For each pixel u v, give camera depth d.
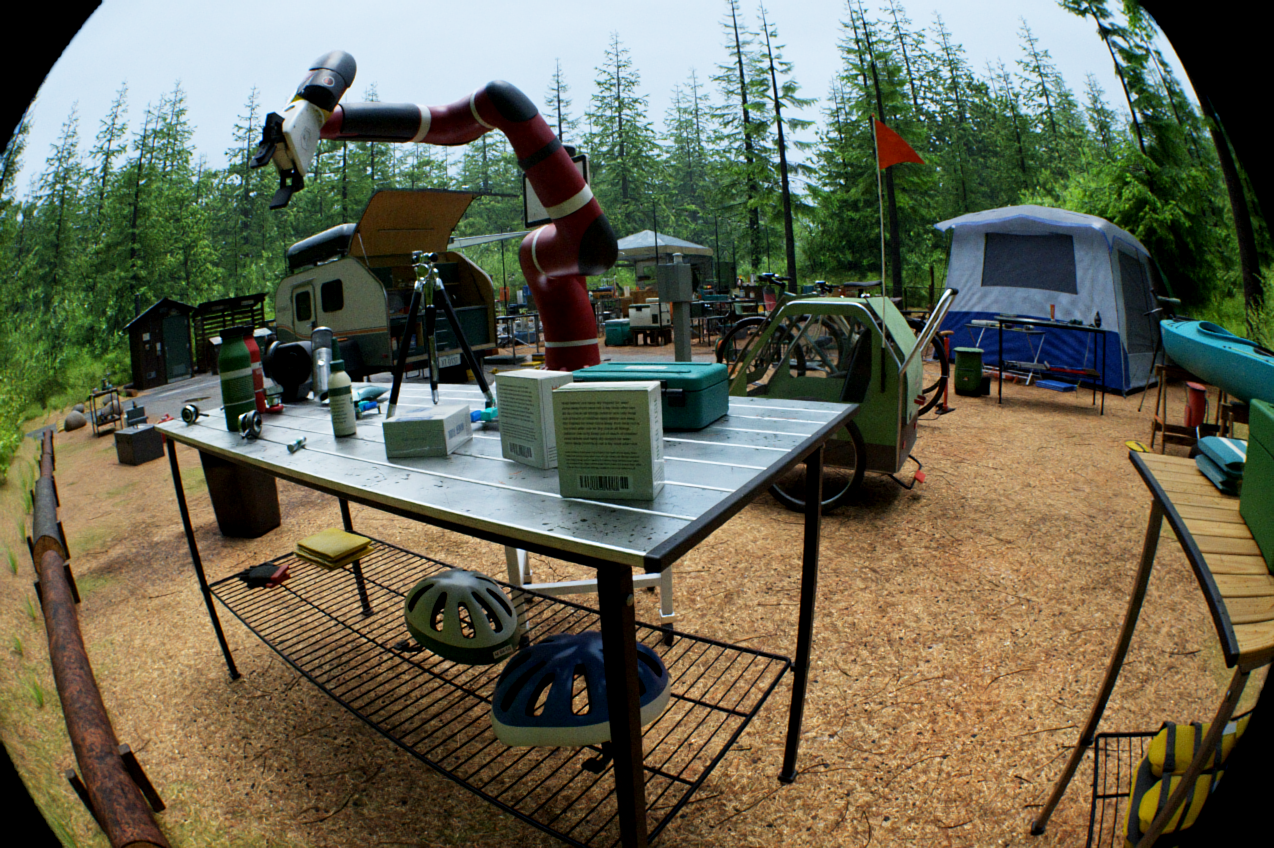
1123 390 4.578
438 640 1.042
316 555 1.488
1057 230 5.264
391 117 1.037
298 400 1.368
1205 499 0.411
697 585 1.967
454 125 1.154
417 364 6.029
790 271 21.099
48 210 19.176
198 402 8.551
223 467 2.416
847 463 2.450
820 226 25.168
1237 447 0.416
